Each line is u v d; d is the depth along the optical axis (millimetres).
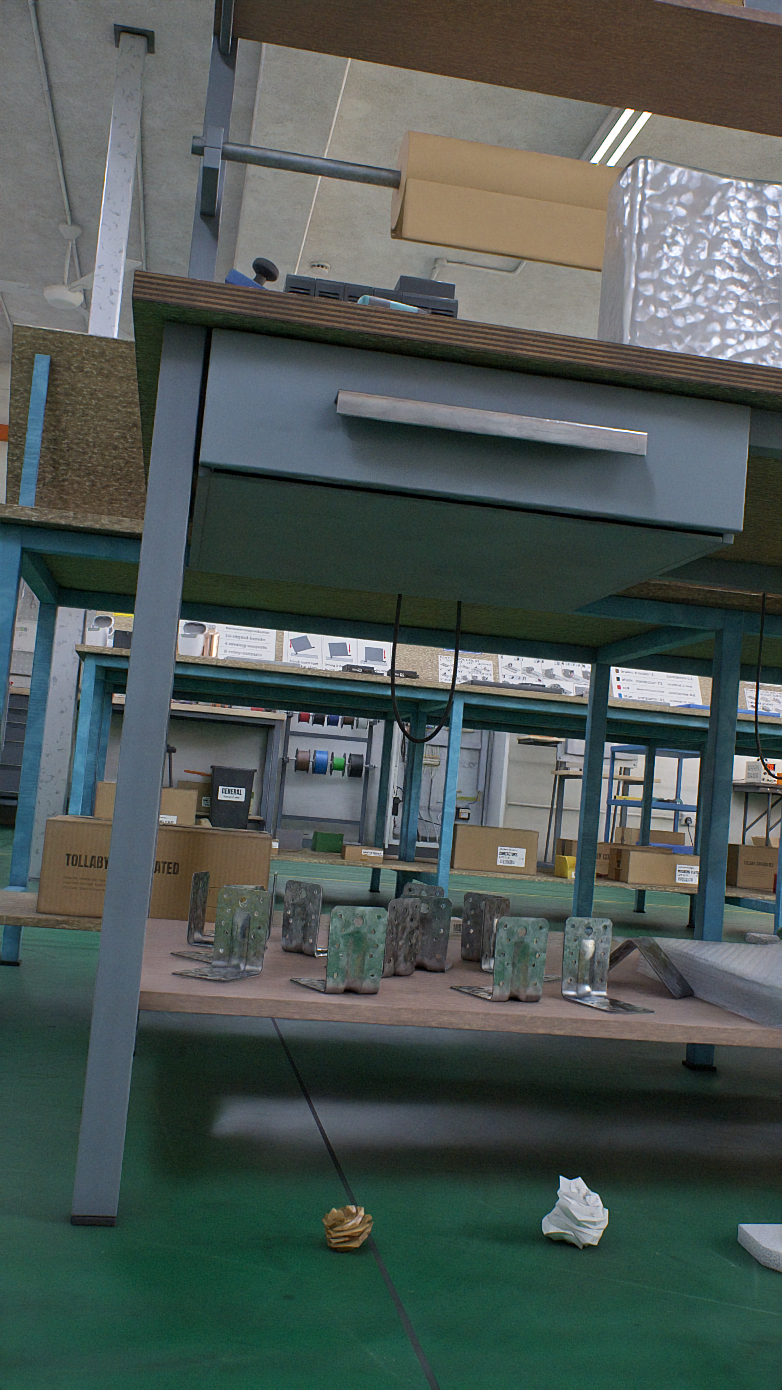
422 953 1551
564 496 1251
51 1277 1023
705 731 5046
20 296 7698
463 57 1968
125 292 7485
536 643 2825
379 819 5538
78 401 2112
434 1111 1688
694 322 1352
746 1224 1263
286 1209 1241
